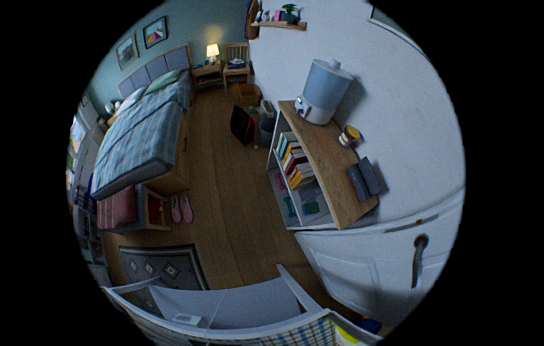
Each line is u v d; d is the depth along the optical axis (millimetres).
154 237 859
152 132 723
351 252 374
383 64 164
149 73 962
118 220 418
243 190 1186
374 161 389
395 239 176
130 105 915
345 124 495
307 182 725
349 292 422
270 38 745
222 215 1070
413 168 208
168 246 857
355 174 380
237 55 1518
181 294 522
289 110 527
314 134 478
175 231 939
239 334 154
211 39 1046
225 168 1259
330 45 324
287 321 213
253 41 1131
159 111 836
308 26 332
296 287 449
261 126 1305
